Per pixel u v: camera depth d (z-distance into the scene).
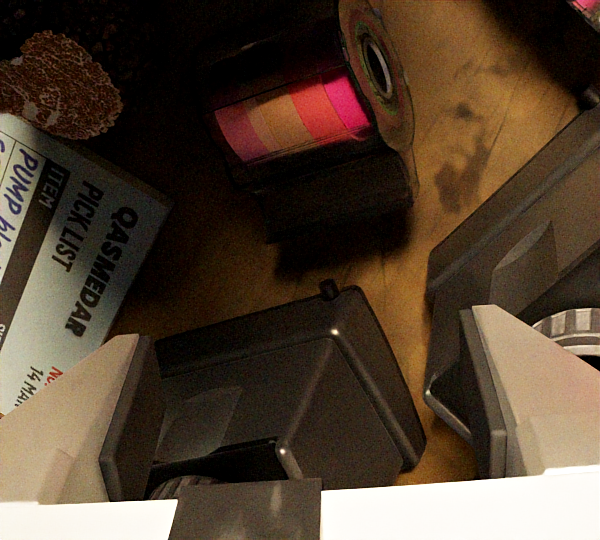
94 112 0.279
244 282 0.340
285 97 0.242
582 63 0.236
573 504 0.065
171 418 0.319
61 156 0.332
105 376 0.121
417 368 0.329
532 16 0.235
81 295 0.369
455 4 0.244
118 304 0.364
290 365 0.303
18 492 0.092
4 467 0.096
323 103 0.238
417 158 0.281
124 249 0.346
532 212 0.241
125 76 0.265
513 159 0.266
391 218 0.298
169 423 0.318
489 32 0.244
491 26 0.243
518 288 0.227
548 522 0.064
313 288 0.328
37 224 0.356
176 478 0.293
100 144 0.329
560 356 0.103
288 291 0.334
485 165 0.271
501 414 0.101
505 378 0.100
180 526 0.072
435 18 0.249
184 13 0.284
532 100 0.251
